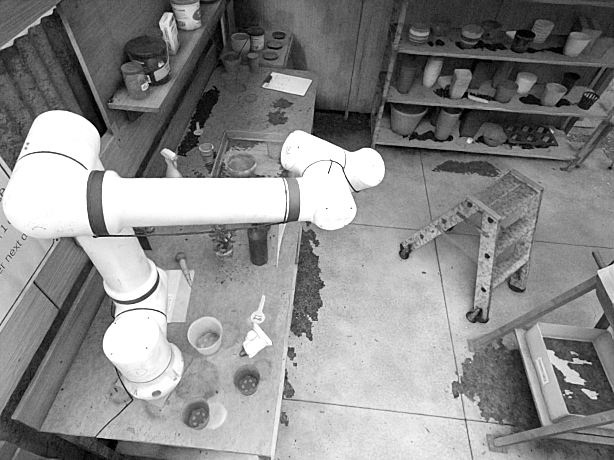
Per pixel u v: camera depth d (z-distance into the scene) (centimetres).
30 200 67.1
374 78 348.7
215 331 142.2
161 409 127.0
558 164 351.2
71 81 142.4
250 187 79.4
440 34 291.5
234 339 143.3
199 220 78.2
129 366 109.5
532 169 345.5
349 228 293.1
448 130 335.5
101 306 150.0
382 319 245.1
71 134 79.0
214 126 227.5
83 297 138.0
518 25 304.9
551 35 301.1
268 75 264.1
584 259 282.1
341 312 247.2
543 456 199.1
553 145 336.8
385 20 310.8
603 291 157.9
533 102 312.5
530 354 201.2
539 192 216.3
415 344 235.1
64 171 72.1
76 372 133.7
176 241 171.7
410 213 305.5
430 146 339.5
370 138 366.7
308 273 265.1
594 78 323.1
